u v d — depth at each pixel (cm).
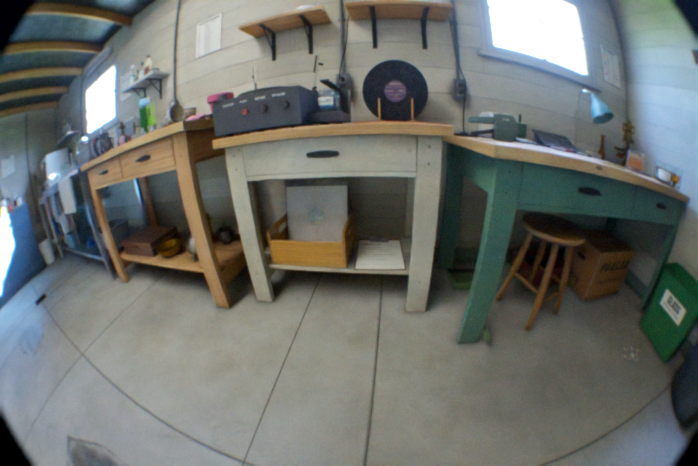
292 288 129.1
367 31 100.1
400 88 97.4
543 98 98.1
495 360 77.5
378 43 102.5
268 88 78.0
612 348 60.9
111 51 103.2
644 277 78.1
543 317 92.5
